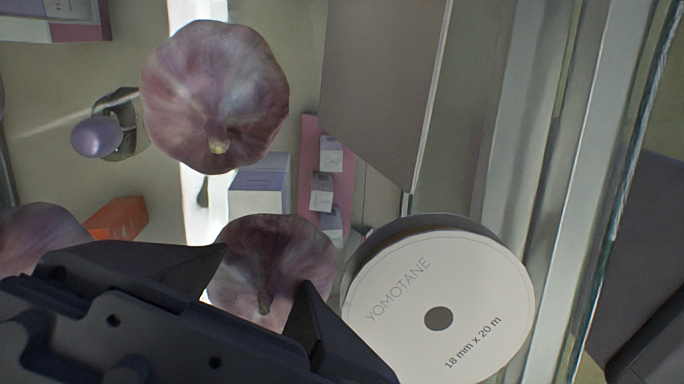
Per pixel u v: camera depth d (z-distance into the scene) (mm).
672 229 684
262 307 148
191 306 96
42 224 177
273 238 180
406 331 210
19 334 75
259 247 177
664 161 760
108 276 92
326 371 103
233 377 83
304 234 184
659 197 732
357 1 150
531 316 211
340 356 104
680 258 651
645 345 631
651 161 782
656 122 1170
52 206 186
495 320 211
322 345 107
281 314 182
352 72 155
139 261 106
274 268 174
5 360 74
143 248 118
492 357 218
